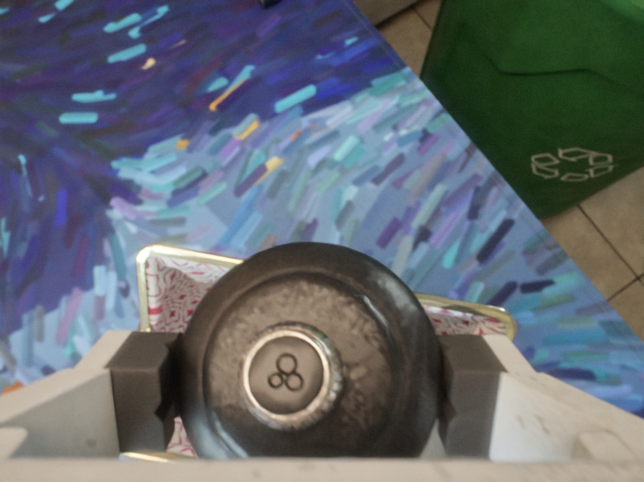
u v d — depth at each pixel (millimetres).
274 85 406
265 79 407
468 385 86
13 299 360
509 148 914
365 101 403
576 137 793
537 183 988
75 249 369
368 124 398
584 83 677
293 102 402
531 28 647
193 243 372
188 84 405
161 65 409
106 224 375
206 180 384
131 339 93
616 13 545
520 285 366
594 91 681
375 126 397
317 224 376
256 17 422
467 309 241
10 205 377
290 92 404
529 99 771
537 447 80
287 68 410
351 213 379
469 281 367
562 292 365
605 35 576
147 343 92
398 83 407
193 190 382
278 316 86
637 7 513
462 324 280
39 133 393
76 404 78
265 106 401
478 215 380
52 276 364
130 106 399
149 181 384
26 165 386
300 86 406
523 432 83
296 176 386
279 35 418
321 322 85
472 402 87
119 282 364
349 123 398
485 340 97
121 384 84
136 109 399
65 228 373
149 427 87
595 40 590
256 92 404
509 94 797
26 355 350
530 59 686
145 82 405
